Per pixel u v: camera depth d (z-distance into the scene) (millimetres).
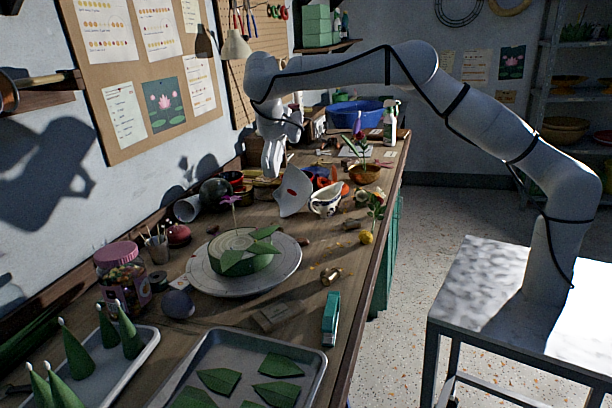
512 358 790
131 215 1070
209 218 1245
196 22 1278
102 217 974
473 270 1006
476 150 3190
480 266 1020
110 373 689
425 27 2915
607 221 2666
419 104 3172
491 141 756
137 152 1062
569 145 2695
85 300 893
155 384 661
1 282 749
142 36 1049
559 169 772
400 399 1534
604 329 792
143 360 699
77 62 867
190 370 678
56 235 855
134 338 706
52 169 835
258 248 836
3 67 726
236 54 1295
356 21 3047
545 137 2754
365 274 906
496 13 2672
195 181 1354
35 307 803
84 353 679
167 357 715
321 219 1180
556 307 860
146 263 1022
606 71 2686
